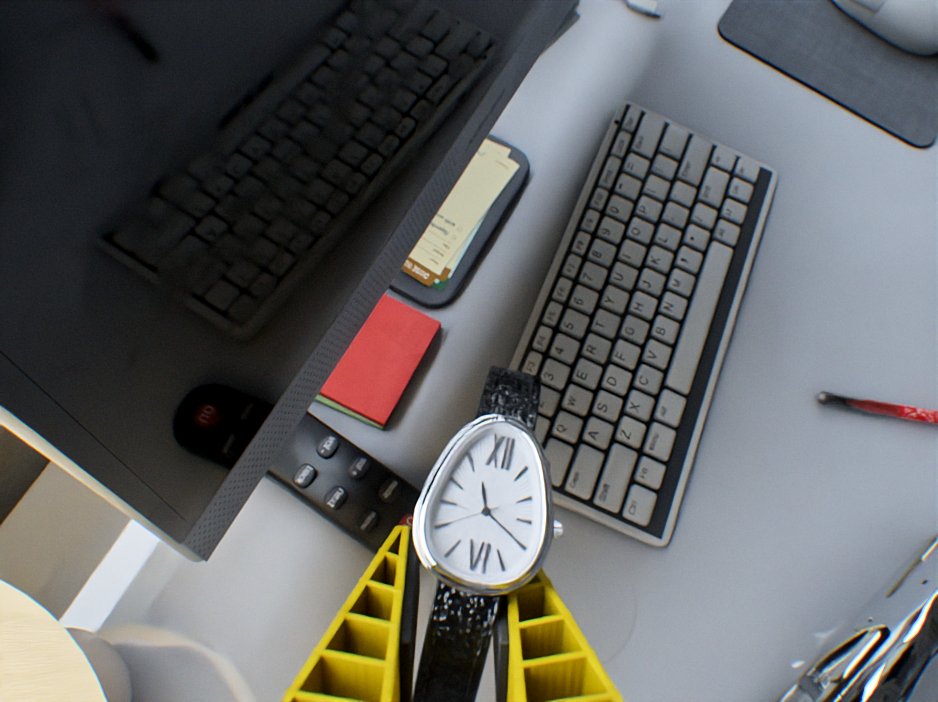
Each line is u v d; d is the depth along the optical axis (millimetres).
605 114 621
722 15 669
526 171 582
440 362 529
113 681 371
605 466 505
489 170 576
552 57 634
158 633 449
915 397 565
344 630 150
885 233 613
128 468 252
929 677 496
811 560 513
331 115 261
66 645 280
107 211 177
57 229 165
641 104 628
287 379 356
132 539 465
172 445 273
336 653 140
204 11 174
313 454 476
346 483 472
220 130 204
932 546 515
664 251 565
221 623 455
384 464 500
